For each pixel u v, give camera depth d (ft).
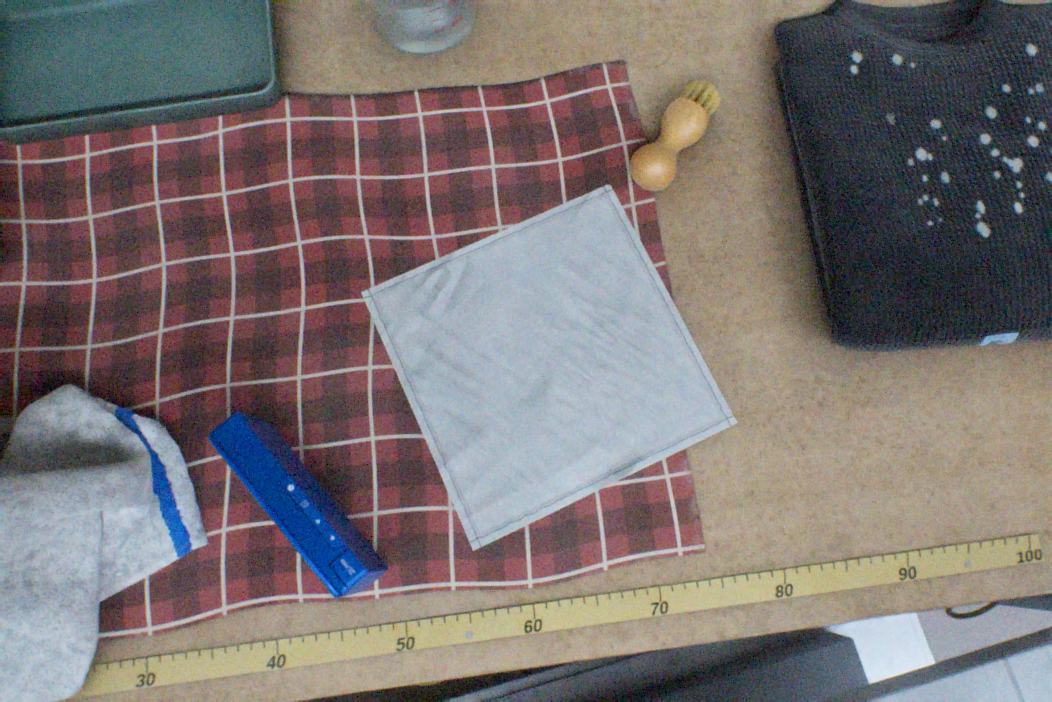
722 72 2.394
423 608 2.005
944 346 2.087
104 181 2.294
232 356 2.165
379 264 2.233
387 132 2.336
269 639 1.985
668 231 2.264
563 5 2.451
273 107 2.339
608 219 2.265
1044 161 2.144
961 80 2.271
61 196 2.282
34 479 1.749
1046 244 2.049
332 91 2.374
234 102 2.264
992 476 2.093
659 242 2.251
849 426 2.125
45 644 1.903
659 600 2.007
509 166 2.311
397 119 2.346
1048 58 2.282
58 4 2.408
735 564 2.034
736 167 2.315
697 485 2.085
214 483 2.079
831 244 2.090
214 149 2.314
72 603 1.878
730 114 2.359
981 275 2.040
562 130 2.341
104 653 1.975
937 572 2.026
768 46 2.417
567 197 2.287
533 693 4.181
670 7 2.451
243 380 2.148
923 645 4.282
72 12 2.424
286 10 2.443
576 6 2.450
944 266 2.040
